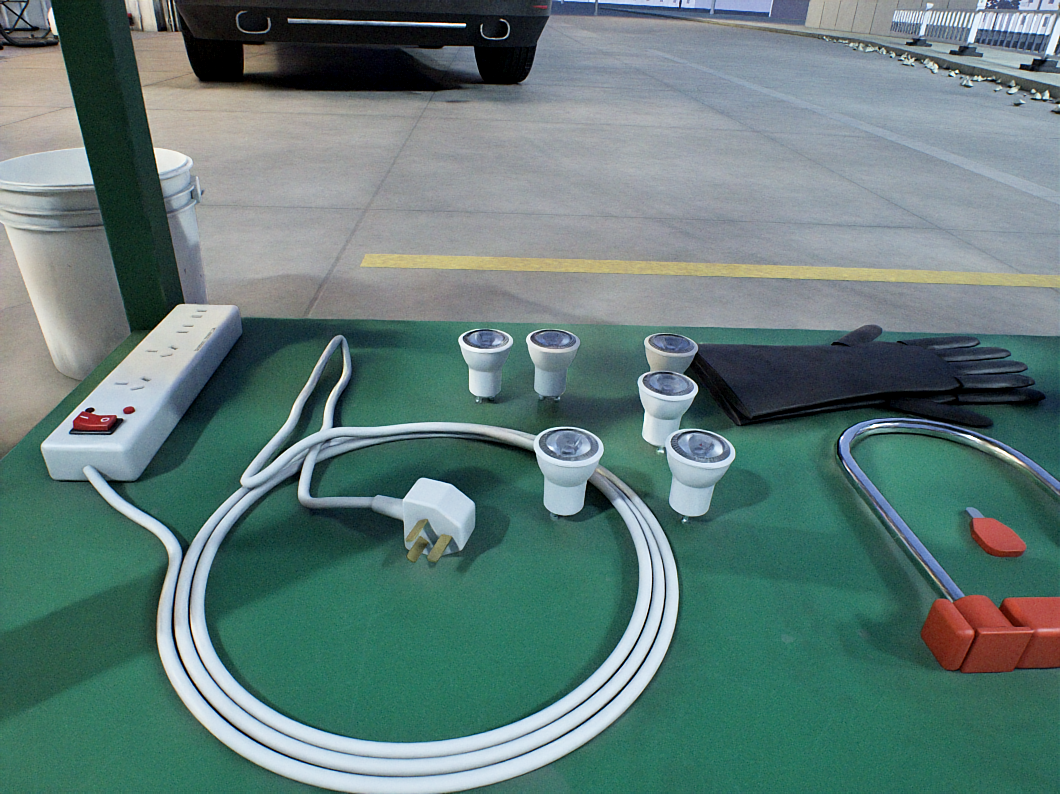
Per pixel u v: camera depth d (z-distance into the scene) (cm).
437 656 34.3
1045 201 221.1
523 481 47.0
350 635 35.2
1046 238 182.2
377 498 41.0
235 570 38.7
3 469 45.5
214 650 33.5
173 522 41.8
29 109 288.1
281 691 32.2
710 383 58.5
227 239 150.3
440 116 309.3
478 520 43.3
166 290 63.3
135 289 62.5
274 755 28.7
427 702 32.1
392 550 40.7
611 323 120.2
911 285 144.5
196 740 29.8
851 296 137.1
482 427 50.1
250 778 28.5
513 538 42.0
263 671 33.1
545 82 451.0
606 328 69.3
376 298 125.2
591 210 183.2
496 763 29.3
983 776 29.9
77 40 52.5
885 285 143.6
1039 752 30.9
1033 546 43.3
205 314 60.8
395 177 205.7
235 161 215.9
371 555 40.2
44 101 307.9
